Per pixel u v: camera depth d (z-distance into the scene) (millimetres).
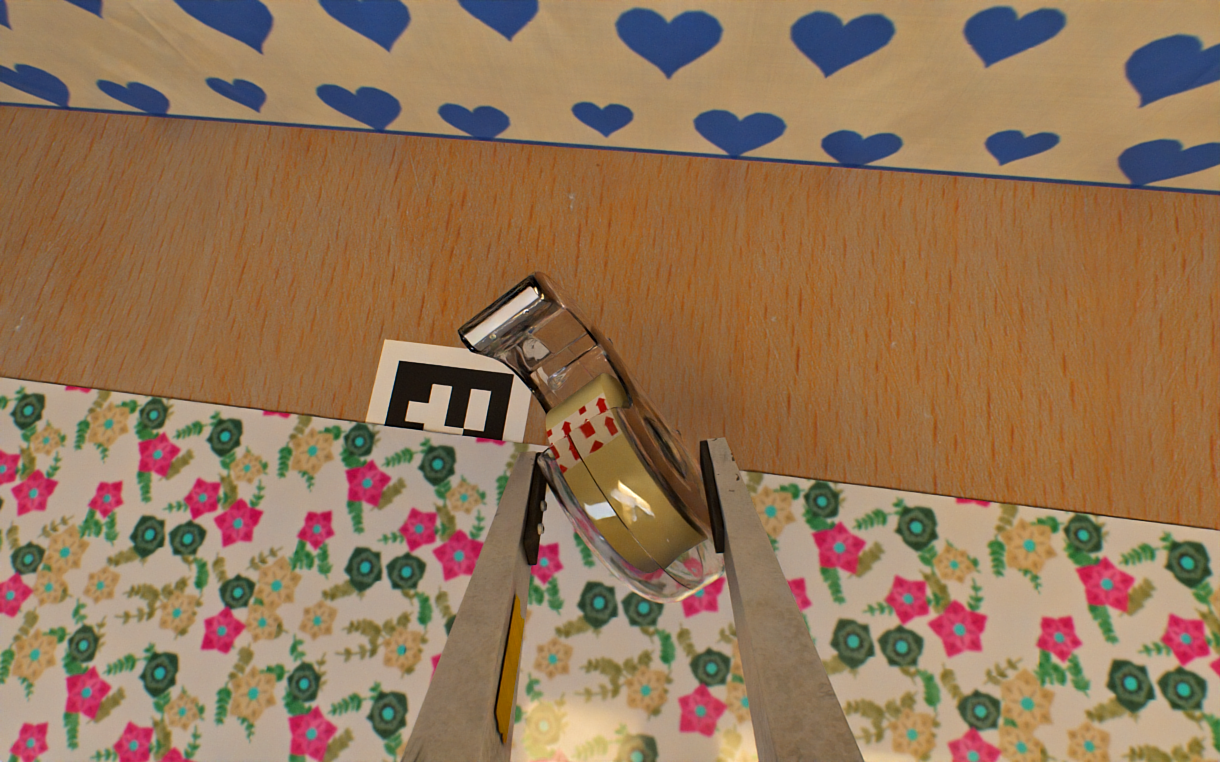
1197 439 326
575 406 173
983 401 339
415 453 355
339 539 346
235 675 334
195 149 417
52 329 394
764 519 331
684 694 315
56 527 361
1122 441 329
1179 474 323
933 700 305
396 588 338
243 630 339
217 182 410
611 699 317
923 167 367
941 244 362
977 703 304
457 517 344
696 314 363
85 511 362
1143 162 338
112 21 340
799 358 353
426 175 399
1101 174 352
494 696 113
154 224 406
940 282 357
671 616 324
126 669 339
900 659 311
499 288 377
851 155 366
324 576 342
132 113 426
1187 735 294
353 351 375
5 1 336
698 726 311
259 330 383
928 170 369
